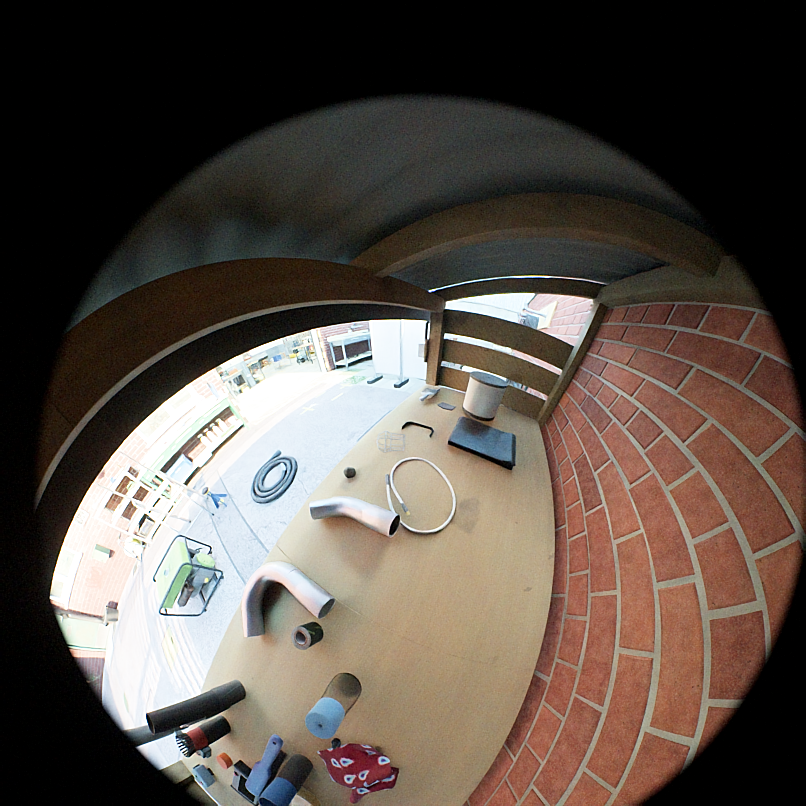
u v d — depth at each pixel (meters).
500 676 0.171
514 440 0.555
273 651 0.156
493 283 0.358
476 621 0.250
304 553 0.307
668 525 0.084
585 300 0.295
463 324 0.575
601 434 0.306
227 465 1.420
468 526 0.380
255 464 1.459
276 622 0.198
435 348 0.687
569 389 0.511
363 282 0.185
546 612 0.246
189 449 1.096
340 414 2.074
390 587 0.289
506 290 0.362
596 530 0.255
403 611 0.261
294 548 0.309
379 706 0.132
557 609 0.258
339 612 0.244
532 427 0.694
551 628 0.238
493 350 0.624
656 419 0.123
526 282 0.298
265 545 0.952
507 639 0.221
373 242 0.127
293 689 0.117
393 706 0.135
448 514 0.397
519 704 0.121
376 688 0.157
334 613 0.241
